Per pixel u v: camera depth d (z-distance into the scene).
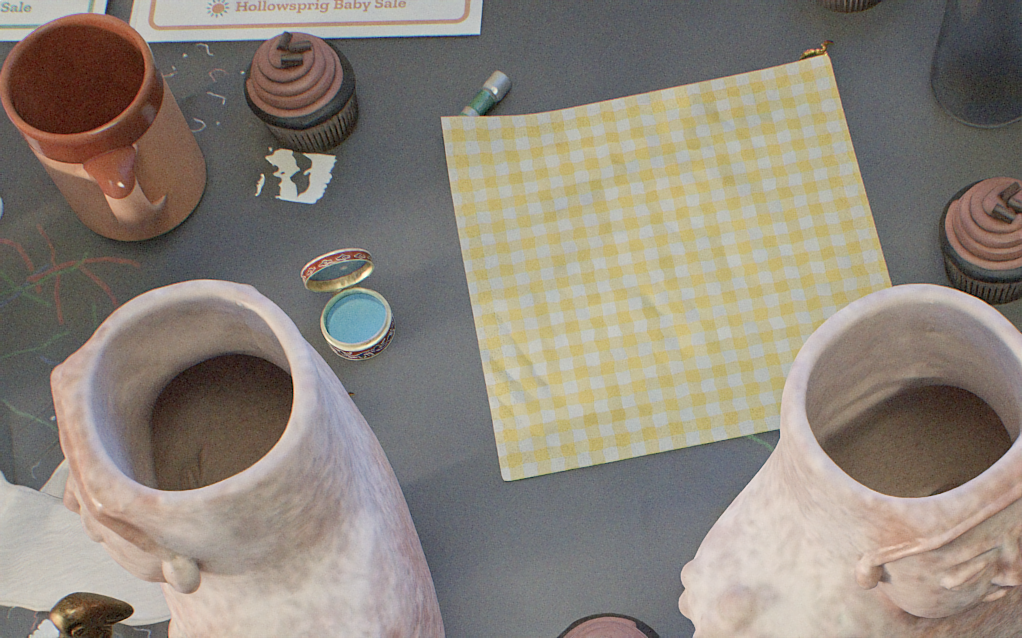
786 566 0.676
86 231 1.020
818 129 1.009
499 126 1.019
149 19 1.068
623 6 1.050
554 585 0.924
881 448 0.786
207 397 0.800
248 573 0.682
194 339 0.689
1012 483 0.615
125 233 1.004
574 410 0.957
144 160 0.955
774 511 0.677
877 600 0.671
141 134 0.940
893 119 1.010
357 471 0.715
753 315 0.970
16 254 1.018
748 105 1.018
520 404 0.961
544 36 1.046
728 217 0.993
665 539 0.928
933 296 0.641
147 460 0.710
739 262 0.982
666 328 0.971
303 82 0.981
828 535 0.651
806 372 0.632
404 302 0.989
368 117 1.035
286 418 0.835
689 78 1.029
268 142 1.033
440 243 1.001
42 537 0.947
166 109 0.954
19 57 0.943
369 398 0.970
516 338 0.975
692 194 1.000
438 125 1.029
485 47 1.047
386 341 0.976
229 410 0.812
